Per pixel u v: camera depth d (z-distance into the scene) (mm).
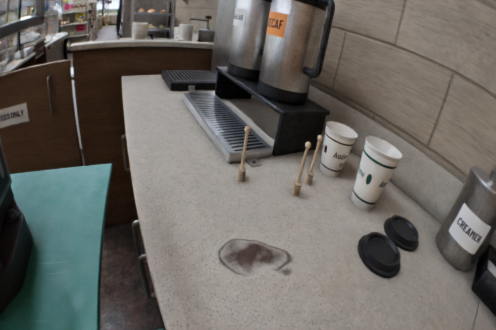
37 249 259
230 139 603
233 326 261
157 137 586
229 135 620
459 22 415
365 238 409
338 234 433
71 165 1066
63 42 3577
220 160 559
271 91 617
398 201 579
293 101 623
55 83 843
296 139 649
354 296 325
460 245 384
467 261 376
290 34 542
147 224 356
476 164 445
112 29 12887
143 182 435
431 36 496
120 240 1313
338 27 763
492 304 295
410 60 568
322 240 413
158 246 329
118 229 1374
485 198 332
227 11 968
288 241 396
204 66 1273
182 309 263
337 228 447
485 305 311
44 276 234
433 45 498
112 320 924
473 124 440
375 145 517
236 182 502
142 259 426
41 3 353
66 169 421
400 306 315
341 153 567
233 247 362
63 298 225
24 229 238
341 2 729
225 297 291
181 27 1254
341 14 740
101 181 424
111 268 1145
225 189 475
